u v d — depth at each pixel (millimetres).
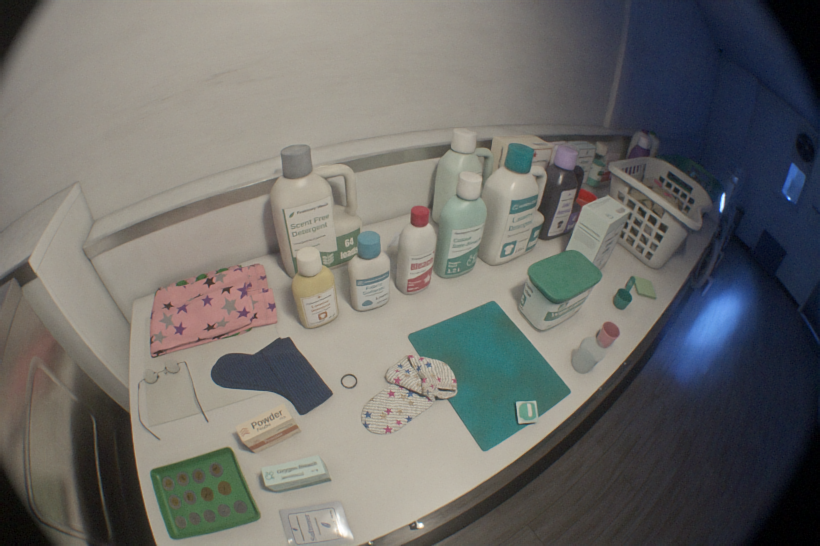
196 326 597
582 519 1005
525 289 663
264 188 699
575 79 1138
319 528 345
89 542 135
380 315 686
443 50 818
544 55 984
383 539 913
